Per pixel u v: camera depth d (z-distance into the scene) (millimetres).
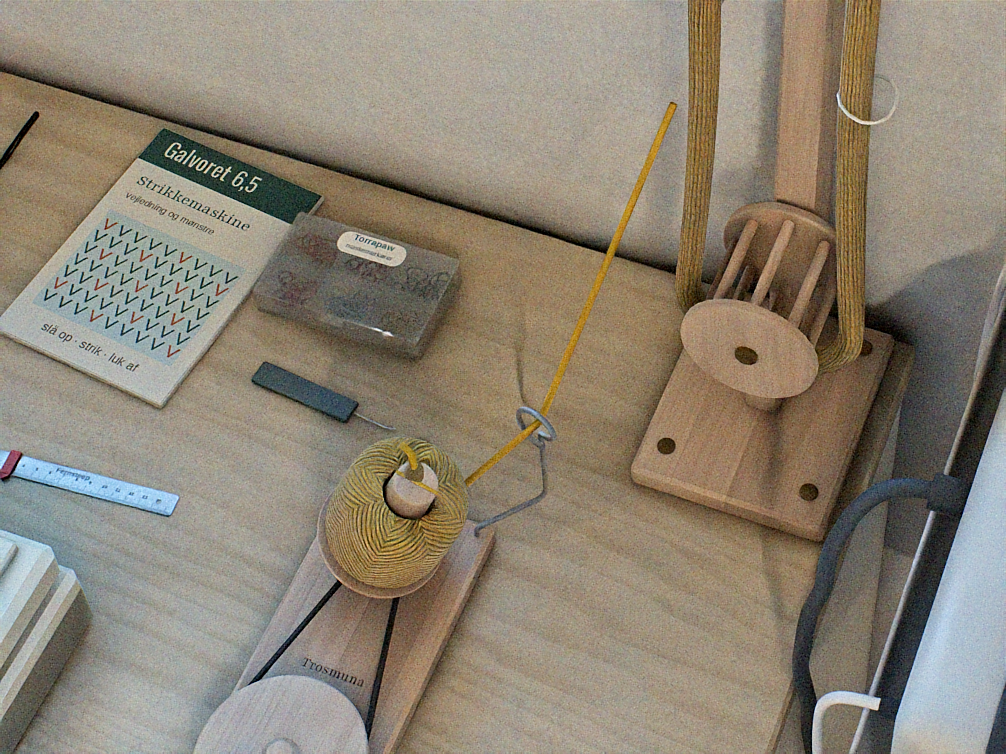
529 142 1645
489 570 1527
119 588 1522
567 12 1517
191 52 1716
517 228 1705
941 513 1307
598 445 1586
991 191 1496
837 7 1345
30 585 1418
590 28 1521
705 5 1279
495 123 1642
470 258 1688
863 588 1781
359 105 1688
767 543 1537
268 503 1560
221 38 1687
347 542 1421
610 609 1508
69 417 1606
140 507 1558
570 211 1692
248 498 1563
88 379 1625
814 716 1322
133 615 1509
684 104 1545
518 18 1541
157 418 1604
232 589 1520
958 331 1627
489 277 1677
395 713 1444
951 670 1208
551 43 1548
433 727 1458
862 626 1858
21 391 1620
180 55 1724
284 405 1610
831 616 1613
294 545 1540
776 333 1434
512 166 1675
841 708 1874
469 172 1702
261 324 1653
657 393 1613
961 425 1421
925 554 1385
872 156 1514
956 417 1711
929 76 1434
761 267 1533
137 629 1503
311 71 1677
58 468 1578
